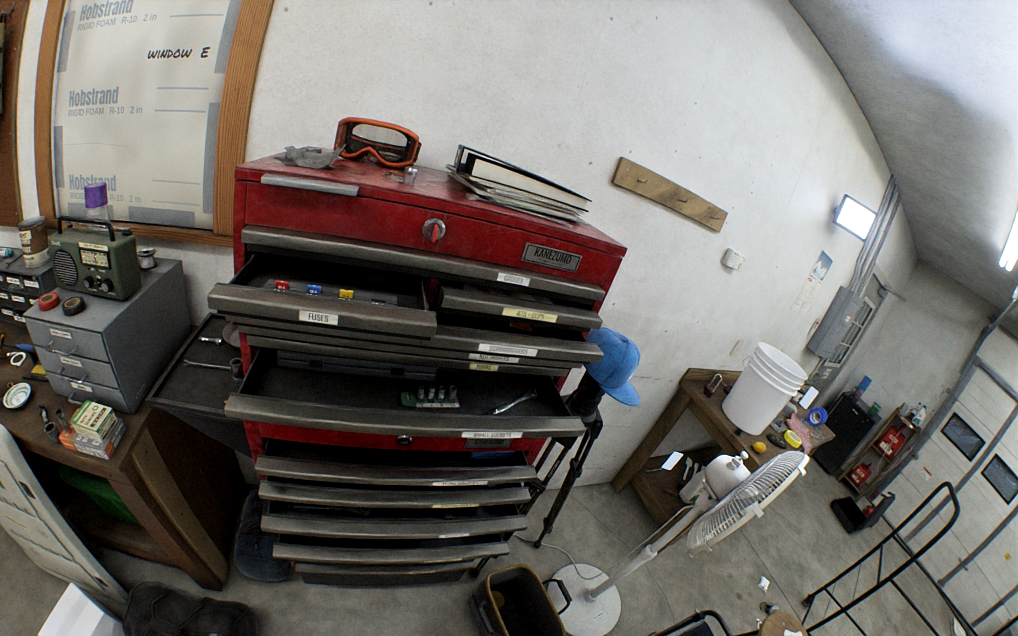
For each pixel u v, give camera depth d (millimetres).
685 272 1279
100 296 488
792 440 1346
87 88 407
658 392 1662
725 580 1489
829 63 874
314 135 733
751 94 919
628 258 1174
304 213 436
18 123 301
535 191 611
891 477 2183
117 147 542
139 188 629
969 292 1568
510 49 735
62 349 394
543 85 805
